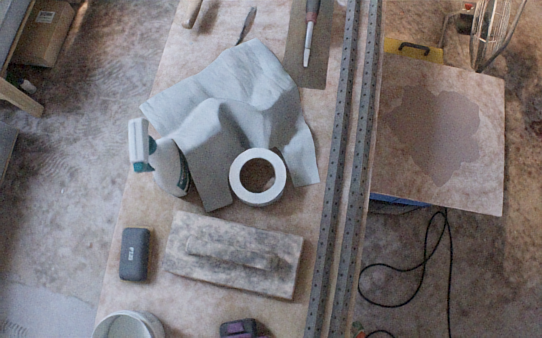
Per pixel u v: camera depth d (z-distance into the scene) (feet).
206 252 2.294
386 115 3.489
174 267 2.430
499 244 5.207
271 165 2.566
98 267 5.112
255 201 2.468
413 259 5.163
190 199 2.628
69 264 5.115
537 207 5.336
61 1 5.785
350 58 2.837
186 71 2.857
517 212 5.318
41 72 5.828
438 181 3.345
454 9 6.148
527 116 5.686
